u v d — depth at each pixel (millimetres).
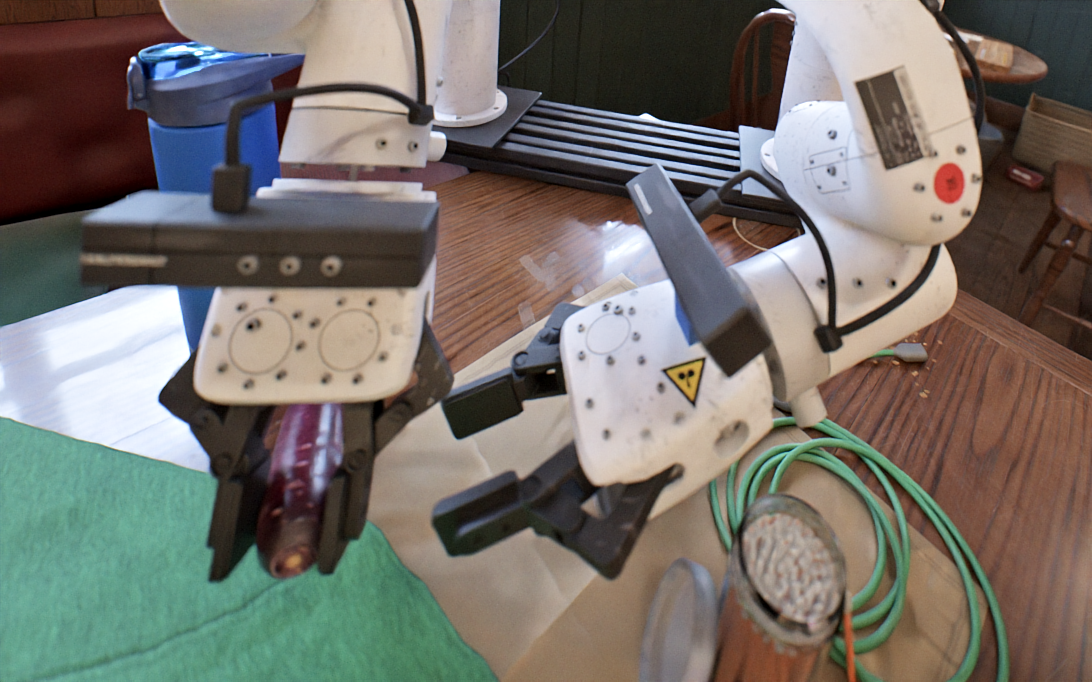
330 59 262
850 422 376
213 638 221
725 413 236
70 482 269
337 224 190
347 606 241
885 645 252
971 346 458
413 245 194
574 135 685
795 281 281
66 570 233
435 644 232
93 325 367
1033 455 361
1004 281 1580
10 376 320
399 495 295
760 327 208
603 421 236
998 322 489
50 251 607
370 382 230
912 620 263
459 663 227
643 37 1773
